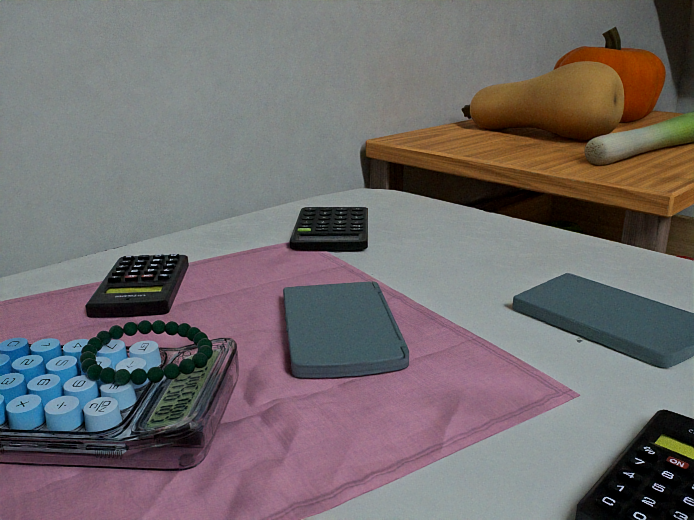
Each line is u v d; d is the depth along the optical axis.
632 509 0.255
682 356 0.381
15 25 0.565
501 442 0.317
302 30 0.783
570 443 0.315
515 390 0.358
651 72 0.946
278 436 0.322
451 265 0.539
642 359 0.386
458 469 0.299
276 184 0.815
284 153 0.811
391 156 0.858
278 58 0.769
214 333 0.425
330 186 0.881
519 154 0.782
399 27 0.897
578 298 0.449
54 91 0.602
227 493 0.284
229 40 0.717
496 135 0.903
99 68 0.625
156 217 0.709
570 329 0.421
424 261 0.548
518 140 0.867
